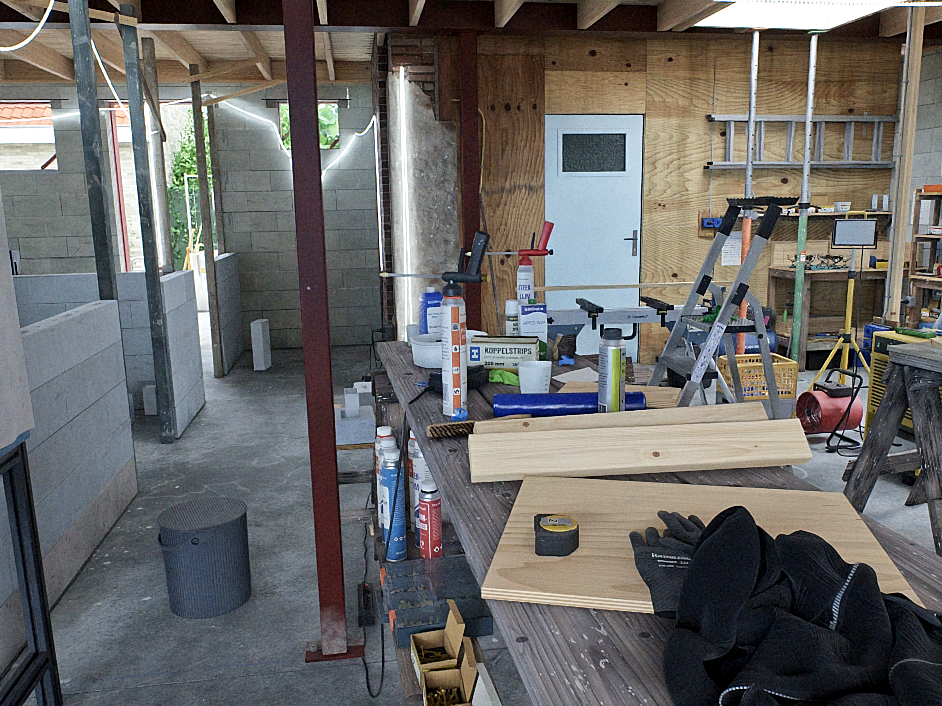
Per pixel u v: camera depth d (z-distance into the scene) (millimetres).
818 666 781
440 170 5601
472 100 5413
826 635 823
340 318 7803
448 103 5655
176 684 2293
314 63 2080
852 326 6844
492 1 5324
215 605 2667
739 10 5359
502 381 2283
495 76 6000
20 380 1976
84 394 3168
